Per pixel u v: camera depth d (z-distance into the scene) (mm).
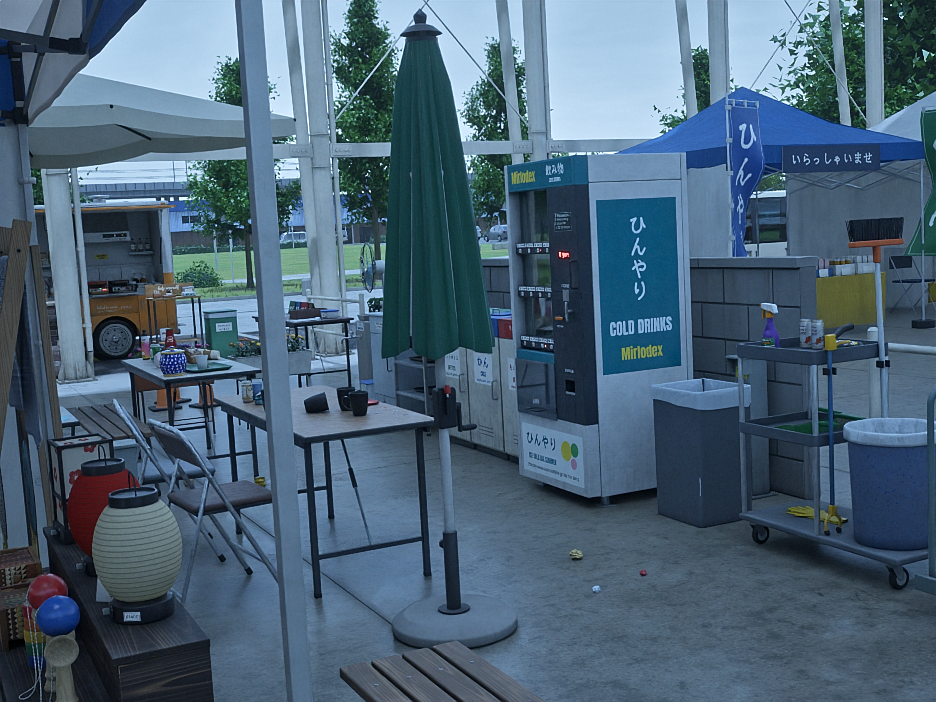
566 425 6006
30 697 1751
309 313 11288
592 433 5858
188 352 7525
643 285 5933
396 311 4015
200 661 1678
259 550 4621
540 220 6430
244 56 1476
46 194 13223
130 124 6576
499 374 7201
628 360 5925
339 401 5118
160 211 15234
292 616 1560
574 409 5917
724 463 5468
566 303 5809
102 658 1762
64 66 3188
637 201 5878
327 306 14315
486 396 7395
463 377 7677
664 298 5999
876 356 4783
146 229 16120
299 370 9194
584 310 5782
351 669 2805
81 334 13022
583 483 5907
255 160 1491
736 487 5513
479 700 2579
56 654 1628
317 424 4800
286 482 1542
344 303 14469
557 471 6137
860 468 4488
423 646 4043
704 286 6445
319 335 14638
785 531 4875
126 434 6624
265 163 1497
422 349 3948
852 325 4664
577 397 5878
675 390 5504
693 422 5404
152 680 1648
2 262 2799
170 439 4614
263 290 1509
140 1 2196
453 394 4141
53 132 8637
